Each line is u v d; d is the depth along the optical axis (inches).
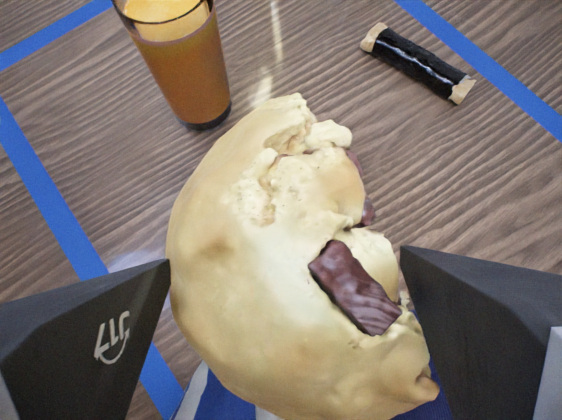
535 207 13.64
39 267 13.62
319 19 16.92
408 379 3.21
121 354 2.99
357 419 3.71
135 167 14.81
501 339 2.00
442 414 11.06
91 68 16.51
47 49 16.98
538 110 14.95
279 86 15.80
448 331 2.77
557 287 2.17
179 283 3.95
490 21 16.53
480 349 2.26
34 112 15.87
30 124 15.68
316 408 3.49
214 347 3.64
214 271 3.62
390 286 3.36
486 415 2.22
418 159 14.45
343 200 3.31
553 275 2.44
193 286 3.74
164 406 11.95
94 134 15.39
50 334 2.18
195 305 3.73
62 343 2.28
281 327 3.23
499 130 14.73
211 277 3.63
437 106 15.19
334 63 16.08
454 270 2.76
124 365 3.03
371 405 3.46
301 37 16.62
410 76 15.72
